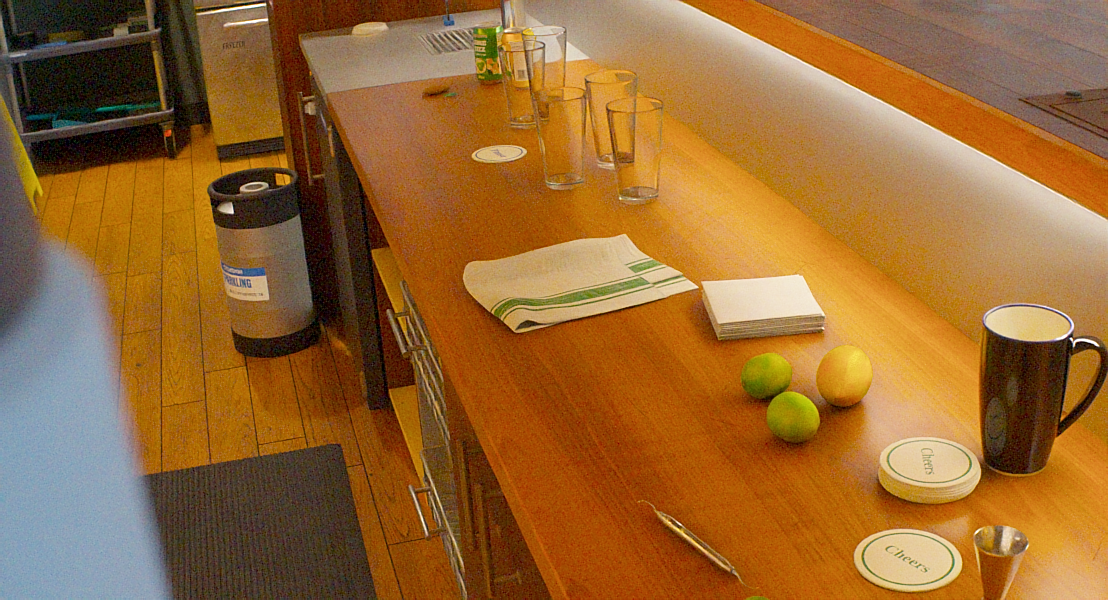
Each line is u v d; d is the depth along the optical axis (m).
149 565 0.084
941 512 1.205
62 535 0.071
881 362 1.492
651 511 1.250
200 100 5.767
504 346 1.605
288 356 3.546
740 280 1.678
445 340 1.633
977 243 1.479
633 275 1.756
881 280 1.701
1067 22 1.748
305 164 3.567
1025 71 1.519
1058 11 1.814
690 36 2.284
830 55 1.719
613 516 1.248
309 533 2.723
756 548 1.180
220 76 5.068
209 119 5.796
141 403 3.334
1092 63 1.540
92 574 0.074
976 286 1.497
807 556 1.162
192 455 3.070
